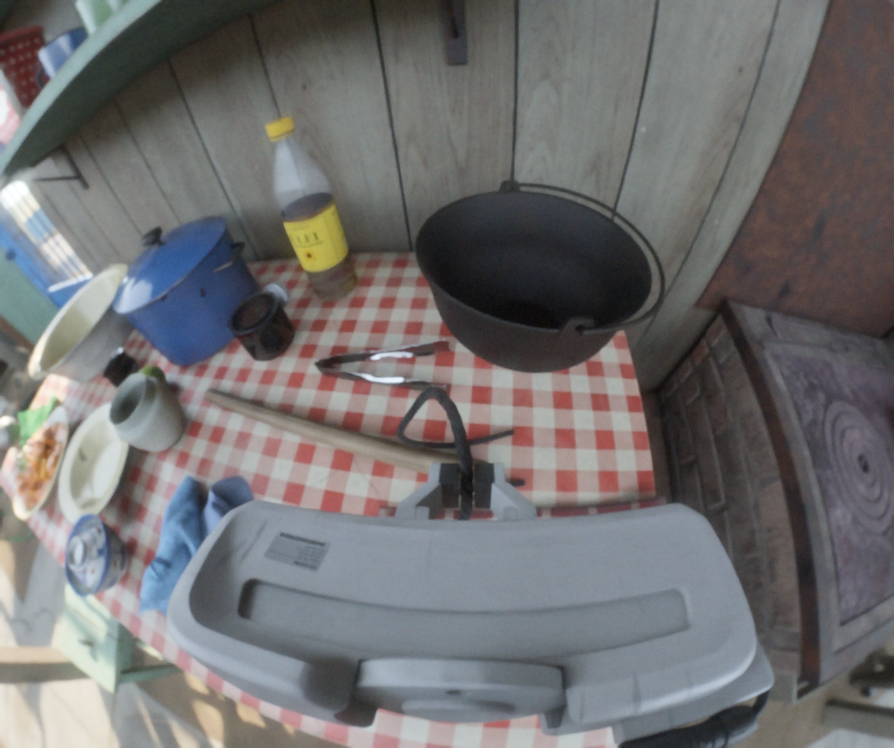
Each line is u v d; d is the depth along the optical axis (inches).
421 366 16.26
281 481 13.31
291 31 9.89
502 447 13.48
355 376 15.47
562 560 3.47
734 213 13.91
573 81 11.12
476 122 14.12
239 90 12.48
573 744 6.05
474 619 2.95
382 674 2.09
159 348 16.19
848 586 6.14
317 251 16.33
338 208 19.83
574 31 8.94
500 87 12.23
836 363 14.16
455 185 17.67
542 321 17.02
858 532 7.45
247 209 20.07
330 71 12.02
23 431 14.55
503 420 14.20
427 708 2.06
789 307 17.62
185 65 10.43
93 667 13.03
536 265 17.50
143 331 14.70
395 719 7.40
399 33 10.29
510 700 2.03
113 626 16.28
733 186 12.55
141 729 17.72
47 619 24.35
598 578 3.11
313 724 7.16
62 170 14.38
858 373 13.14
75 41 4.64
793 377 14.33
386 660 2.22
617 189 15.60
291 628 2.78
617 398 14.16
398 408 15.02
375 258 21.94
